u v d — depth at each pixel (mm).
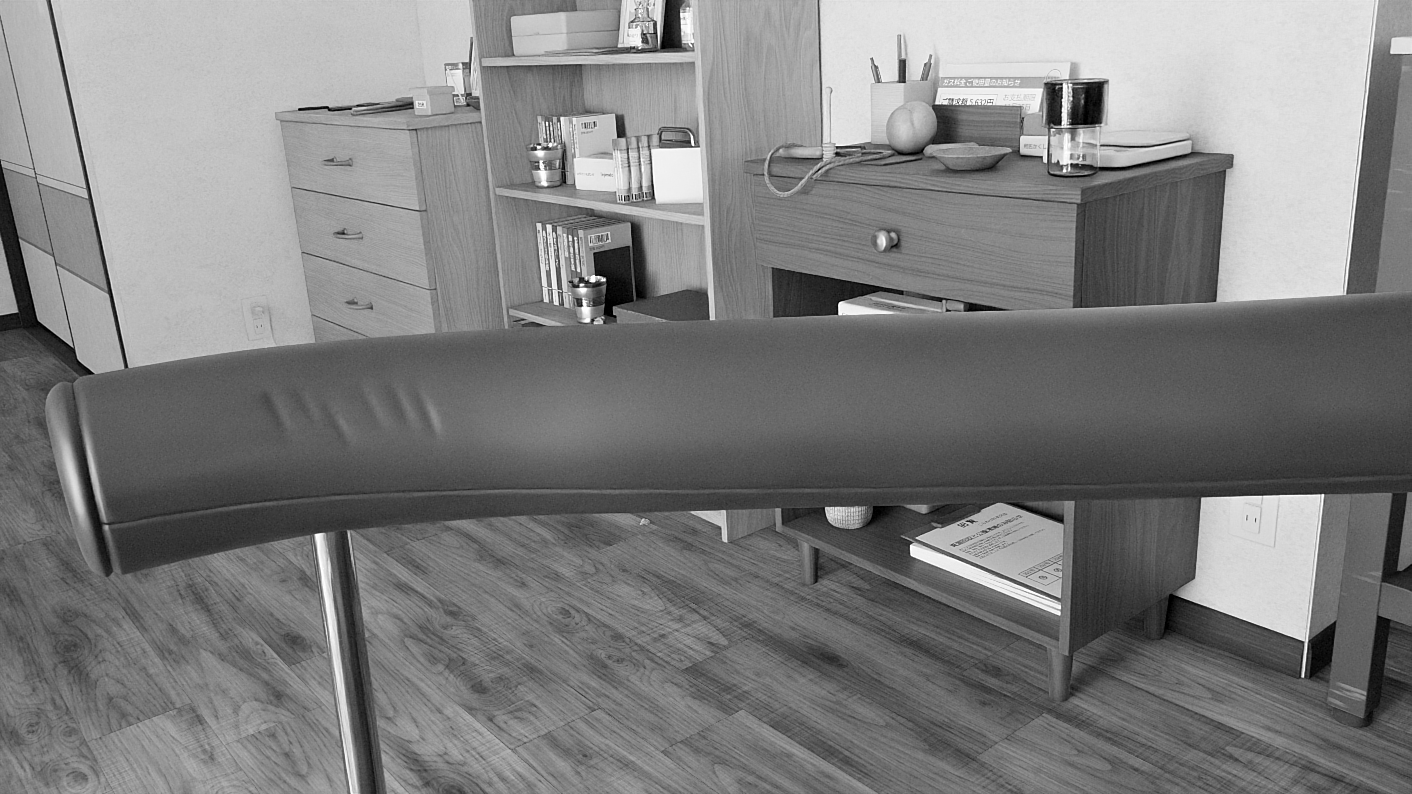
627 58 2172
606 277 2647
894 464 669
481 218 2712
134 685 1885
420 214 2617
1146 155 1539
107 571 662
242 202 3182
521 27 2545
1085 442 656
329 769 1636
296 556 2326
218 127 3105
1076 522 1563
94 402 646
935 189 1576
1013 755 1576
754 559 2194
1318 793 1466
